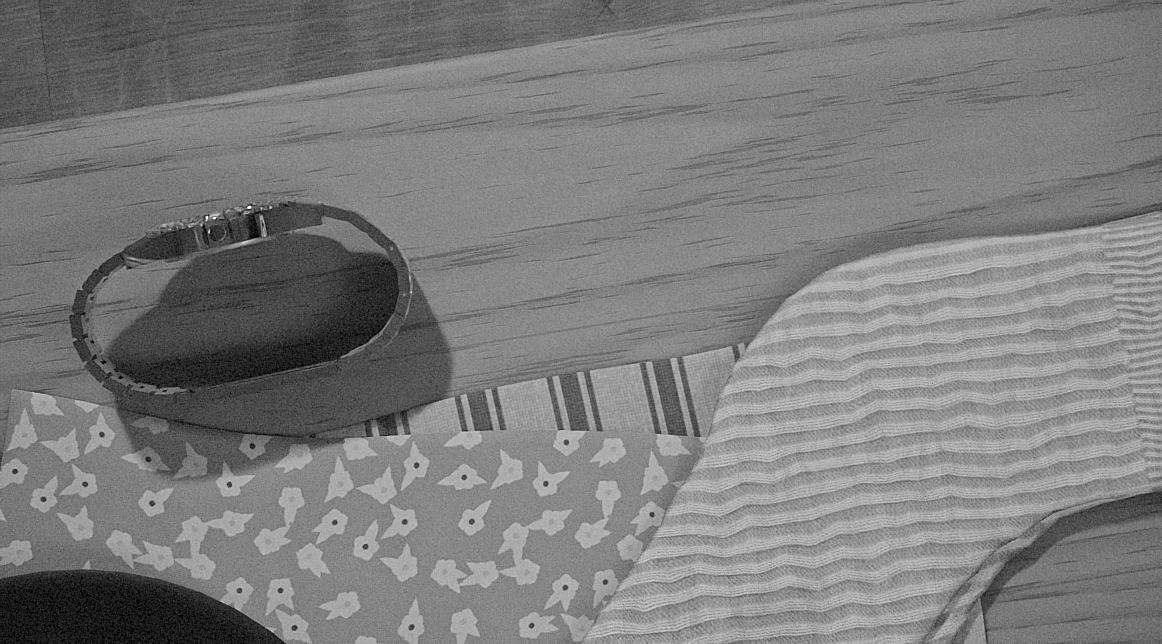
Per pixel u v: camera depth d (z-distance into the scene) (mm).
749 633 517
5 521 534
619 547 528
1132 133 546
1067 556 527
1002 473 523
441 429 536
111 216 549
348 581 529
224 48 1340
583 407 536
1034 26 552
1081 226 542
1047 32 552
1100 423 525
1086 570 527
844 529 521
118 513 534
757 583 519
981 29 552
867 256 536
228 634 516
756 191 546
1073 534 528
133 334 543
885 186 545
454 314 542
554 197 547
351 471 534
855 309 531
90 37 1344
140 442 537
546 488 532
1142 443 524
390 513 532
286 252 546
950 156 546
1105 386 527
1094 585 526
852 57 552
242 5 1345
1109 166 545
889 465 524
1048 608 525
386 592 528
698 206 546
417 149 550
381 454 535
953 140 547
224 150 551
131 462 536
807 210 545
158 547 532
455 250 545
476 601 528
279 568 530
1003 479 523
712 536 520
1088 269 533
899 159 547
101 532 533
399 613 527
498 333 541
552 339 540
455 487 533
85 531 533
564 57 554
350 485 534
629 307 541
